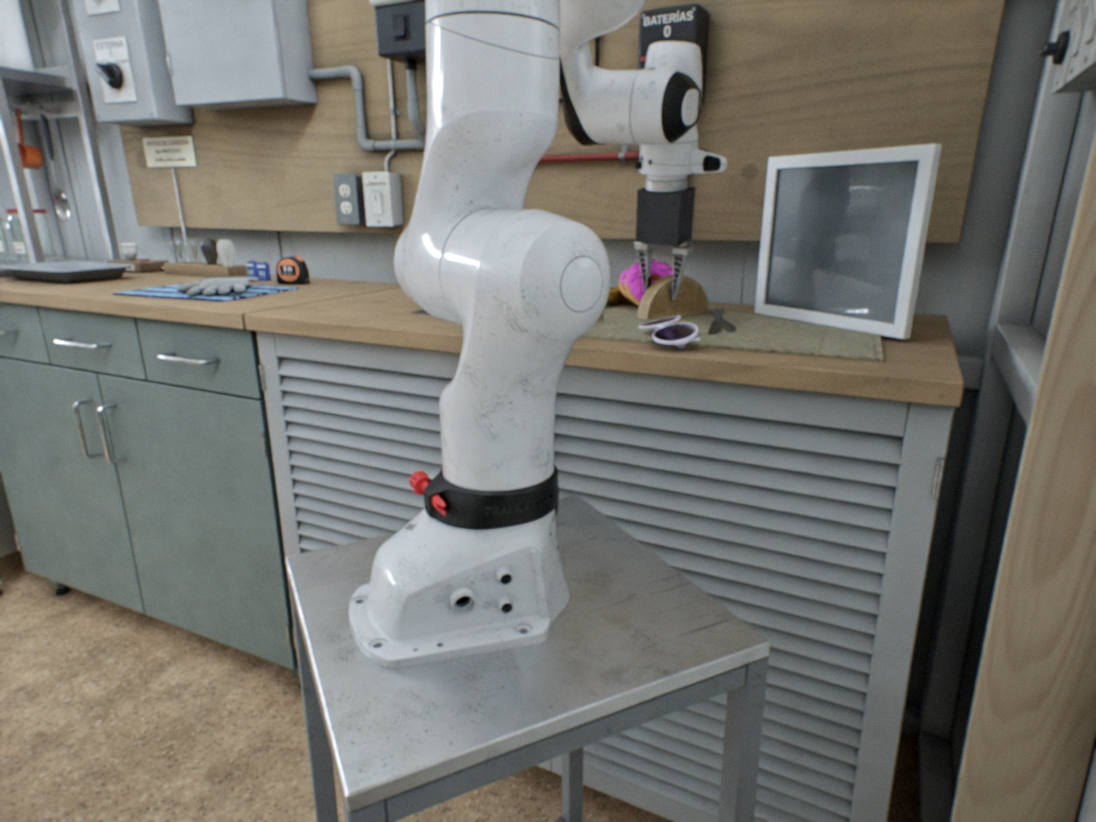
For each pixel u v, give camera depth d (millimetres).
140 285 1683
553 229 524
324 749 867
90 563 1790
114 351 1508
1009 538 764
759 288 1206
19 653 1754
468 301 568
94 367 1557
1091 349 688
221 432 1421
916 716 1458
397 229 1689
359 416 1236
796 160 1103
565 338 557
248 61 1620
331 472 1306
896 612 898
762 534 959
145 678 1652
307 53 1652
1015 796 836
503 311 542
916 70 1145
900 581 886
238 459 1420
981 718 829
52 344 1605
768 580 970
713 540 998
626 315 1217
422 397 1173
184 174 1966
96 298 1461
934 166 927
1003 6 1079
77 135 2228
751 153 1286
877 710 945
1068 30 947
